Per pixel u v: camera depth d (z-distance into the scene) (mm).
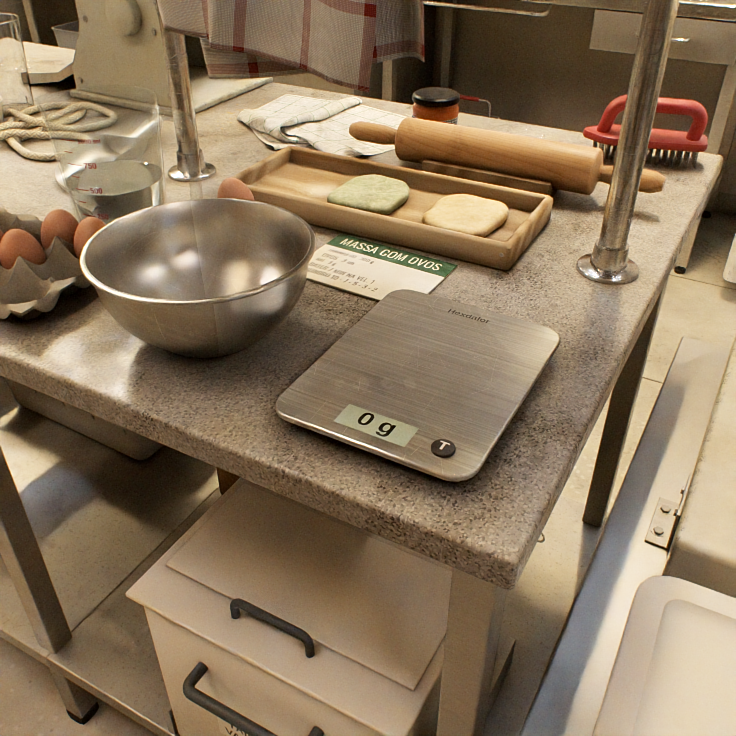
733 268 2423
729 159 2952
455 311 700
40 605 1148
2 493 1020
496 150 945
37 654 1218
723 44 2210
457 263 814
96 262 665
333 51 702
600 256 780
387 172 967
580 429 592
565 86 3116
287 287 626
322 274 788
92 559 1367
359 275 786
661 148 1023
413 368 627
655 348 2282
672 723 598
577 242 854
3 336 700
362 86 712
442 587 889
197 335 607
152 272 730
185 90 951
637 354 1201
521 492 536
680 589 693
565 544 1392
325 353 645
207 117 1218
